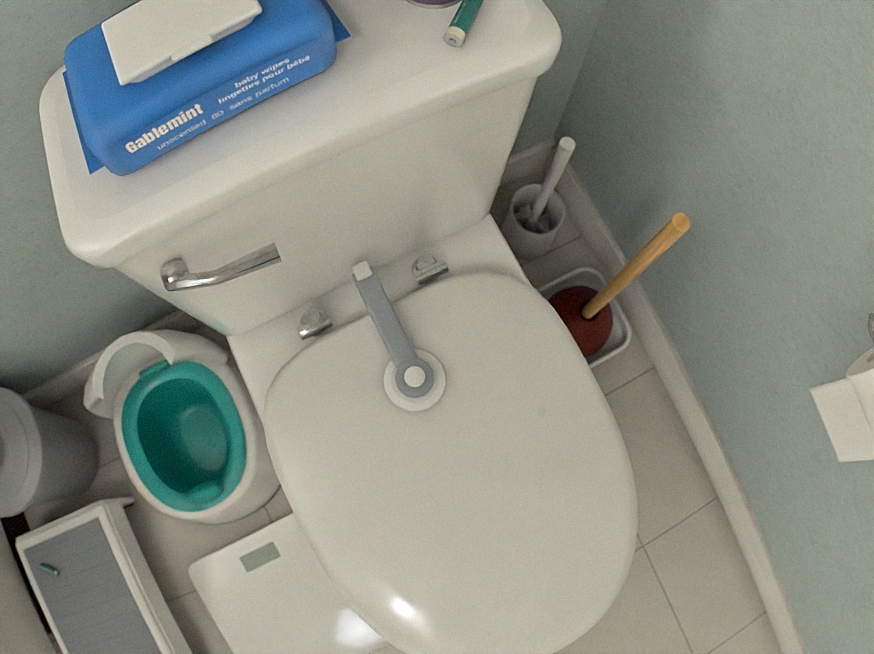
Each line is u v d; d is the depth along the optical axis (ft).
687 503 3.577
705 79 2.167
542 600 2.050
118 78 1.093
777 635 3.298
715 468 3.482
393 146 1.557
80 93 1.133
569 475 2.165
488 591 2.056
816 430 2.384
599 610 2.055
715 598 3.414
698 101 2.284
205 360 3.272
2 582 2.825
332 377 2.242
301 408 2.217
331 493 2.143
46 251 2.242
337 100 1.345
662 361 3.652
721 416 3.258
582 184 3.739
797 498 2.715
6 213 1.877
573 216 3.995
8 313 2.470
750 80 1.920
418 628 2.028
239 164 1.309
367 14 1.410
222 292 1.911
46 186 1.895
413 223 2.183
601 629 3.380
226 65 1.153
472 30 1.401
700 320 3.085
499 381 2.245
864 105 1.453
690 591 3.431
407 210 2.036
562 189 3.959
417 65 1.371
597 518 2.128
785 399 2.562
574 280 3.911
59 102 1.353
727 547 3.499
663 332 3.511
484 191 2.213
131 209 1.278
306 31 1.181
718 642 3.333
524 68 1.419
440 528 2.112
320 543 2.108
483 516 2.123
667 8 2.144
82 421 3.647
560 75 3.042
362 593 2.061
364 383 2.235
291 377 2.250
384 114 1.357
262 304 2.209
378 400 2.221
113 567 3.006
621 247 3.627
